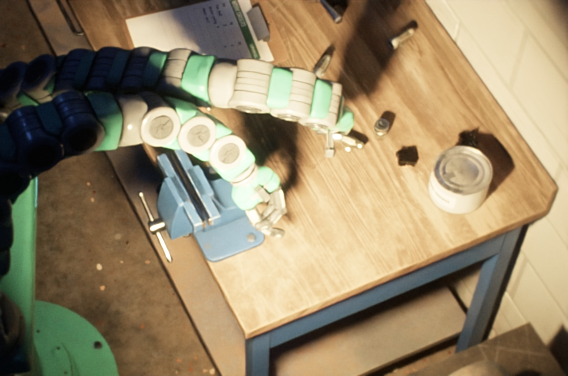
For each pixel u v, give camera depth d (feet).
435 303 11.664
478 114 9.944
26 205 9.651
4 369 9.114
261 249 9.333
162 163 9.086
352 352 11.415
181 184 8.998
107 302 12.385
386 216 9.478
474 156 9.429
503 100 9.617
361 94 10.036
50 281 12.498
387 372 12.025
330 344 11.454
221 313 11.606
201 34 10.313
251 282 9.197
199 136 8.049
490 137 9.836
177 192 8.965
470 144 9.733
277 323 9.090
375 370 11.397
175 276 11.795
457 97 10.025
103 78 8.473
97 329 12.239
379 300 9.814
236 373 11.309
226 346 11.441
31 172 7.765
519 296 10.710
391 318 11.586
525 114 9.382
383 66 10.175
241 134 9.842
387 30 10.358
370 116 9.931
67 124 7.678
